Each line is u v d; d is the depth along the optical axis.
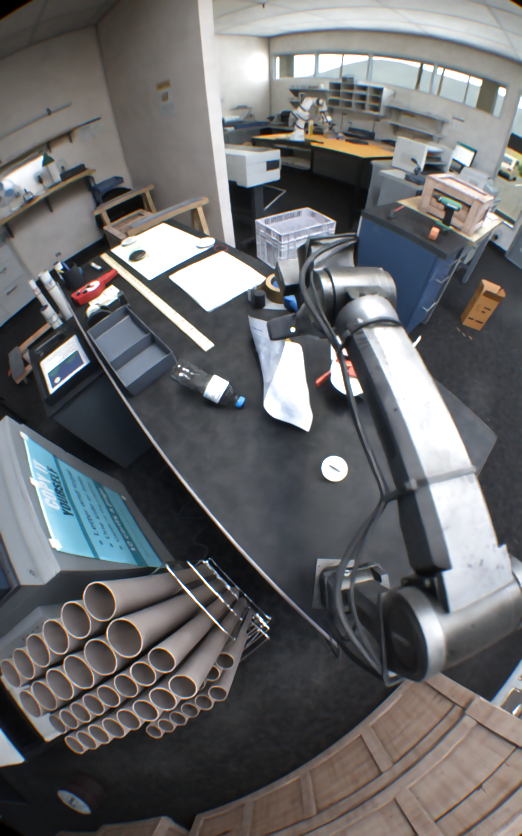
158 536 1.356
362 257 1.556
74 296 0.839
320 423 0.636
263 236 2.150
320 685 0.995
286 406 0.633
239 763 0.743
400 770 0.405
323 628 0.442
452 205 1.057
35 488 0.586
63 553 0.516
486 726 0.351
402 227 1.224
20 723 0.609
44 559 0.467
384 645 0.139
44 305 1.078
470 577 0.110
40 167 1.486
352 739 0.759
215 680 0.589
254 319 0.664
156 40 0.576
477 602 0.106
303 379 0.657
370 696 0.941
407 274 1.398
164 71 0.861
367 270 0.223
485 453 0.591
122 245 1.062
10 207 1.490
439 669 0.092
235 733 0.853
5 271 1.784
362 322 0.198
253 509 0.552
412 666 0.105
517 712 0.547
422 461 0.145
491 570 0.110
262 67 2.413
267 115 3.484
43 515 0.544
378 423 0.184
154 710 0.336
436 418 0.159
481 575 0.110
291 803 0.451
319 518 0.542
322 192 3.350
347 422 0.636
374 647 1.076
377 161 1.878
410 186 1.598
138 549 0.950
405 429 0.157
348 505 0.552
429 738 0.487
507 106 1.054
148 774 0.629
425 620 0.106
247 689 0.991
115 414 1.190
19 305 2.158
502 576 0.108
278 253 2.121
